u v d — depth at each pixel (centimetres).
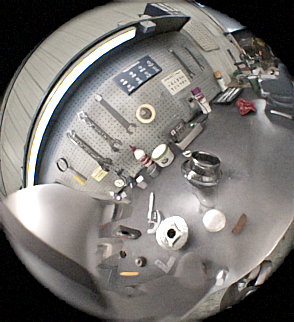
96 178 60.2
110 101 44.1
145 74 40.9
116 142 50.0
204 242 16.7
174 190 36.8
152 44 30.9
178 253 18.7
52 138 39.4
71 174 48.7
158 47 32.8
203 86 52.2
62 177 51.5
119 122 50.7
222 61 45.3
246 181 17.9
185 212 27.2
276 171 10.5
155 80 44.8
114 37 14.4
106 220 6.7
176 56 38.2
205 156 29.7
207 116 49.8
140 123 54.3
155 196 42.2
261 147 17.3
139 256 23.7
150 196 42.0
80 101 38.1
